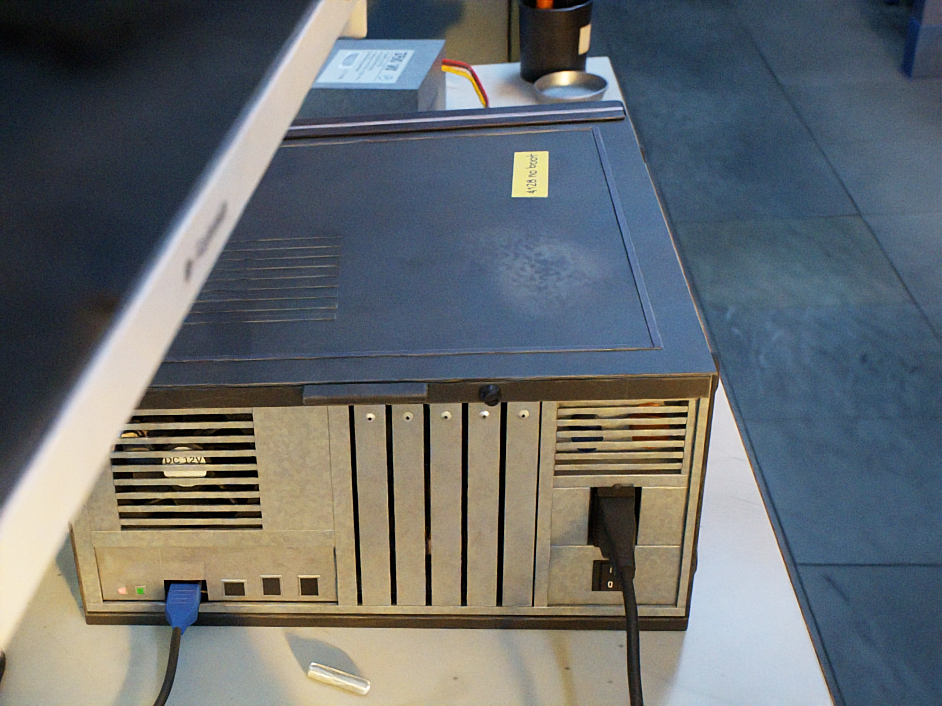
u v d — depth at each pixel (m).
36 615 0.909
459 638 0.842
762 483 2.285
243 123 0.348
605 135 1.005
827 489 2.251
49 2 0.209
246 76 0.346
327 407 0.778
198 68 0.299
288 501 0.816
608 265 0.841
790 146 3.365
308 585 0.852
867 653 1.939
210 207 0.320
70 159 0.228
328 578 0.848
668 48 4.026
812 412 2.435
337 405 0.773
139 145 0.265
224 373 0.789
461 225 0.911
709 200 3.174
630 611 0.729
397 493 0.802
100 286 0.254
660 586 0.812
